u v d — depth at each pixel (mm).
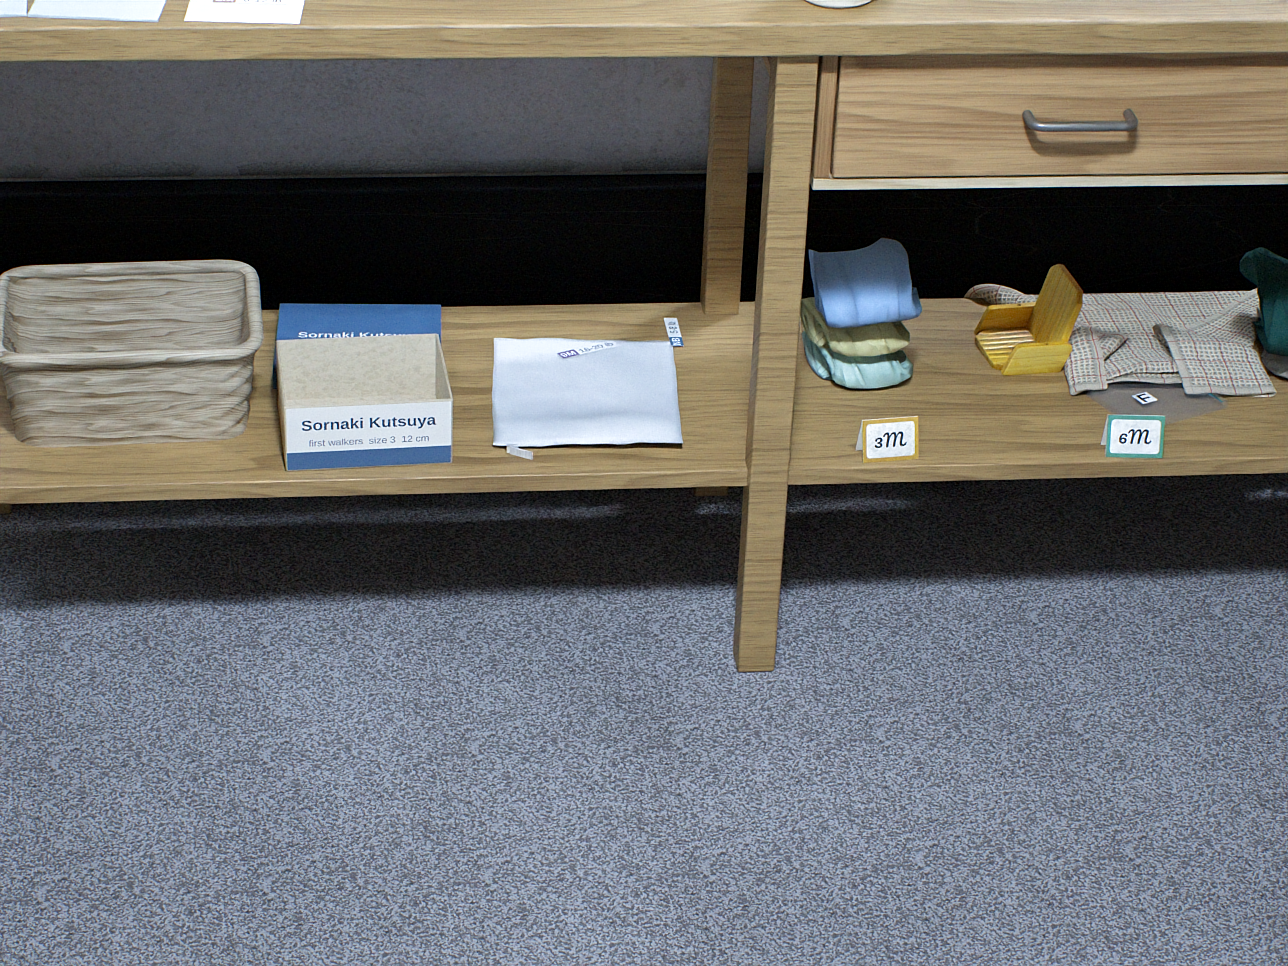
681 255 3363
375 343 3079
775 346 2925
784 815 2909
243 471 2973
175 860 2810
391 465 2993
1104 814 2930
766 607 3083
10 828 2842
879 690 3104
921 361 3236
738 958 2716
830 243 3377
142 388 2973
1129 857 2871
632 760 2978
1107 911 2797
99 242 3273
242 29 2680
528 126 3324
